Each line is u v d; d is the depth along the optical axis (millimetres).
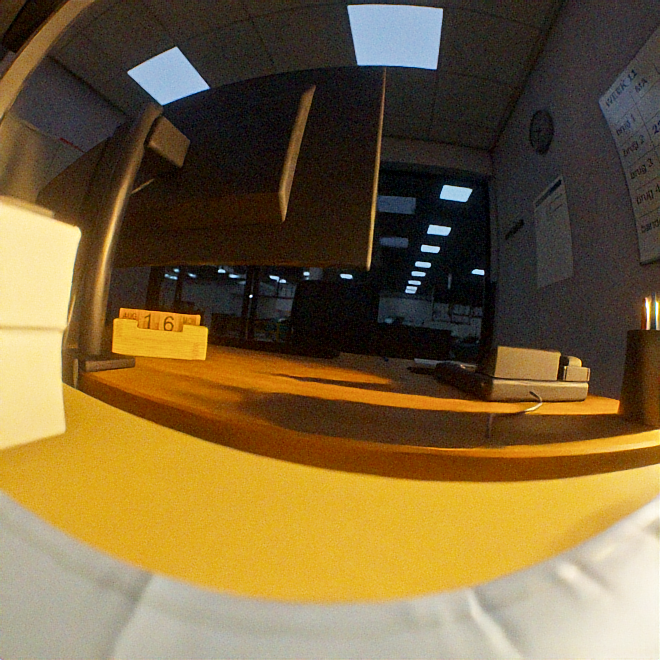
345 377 425
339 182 307
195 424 181
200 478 97
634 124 470
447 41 1091
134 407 190
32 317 73
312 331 1539
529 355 315
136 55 1009
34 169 816
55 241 80
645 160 484
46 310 81
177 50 1102
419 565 63
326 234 308
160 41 962
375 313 1442
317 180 310
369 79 302
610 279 828
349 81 306
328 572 59
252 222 319
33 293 72
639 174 538
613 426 191
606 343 851
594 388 900
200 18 866
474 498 101
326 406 245
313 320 1545
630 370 212
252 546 65
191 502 79
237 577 51
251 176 292
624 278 737
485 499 100
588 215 944
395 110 1965
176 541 58
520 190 1713
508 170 1895
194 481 93
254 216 313
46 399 80
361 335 1469
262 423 179
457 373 406
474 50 1106
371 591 52
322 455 169
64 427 90
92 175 390
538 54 930
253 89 326
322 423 196
